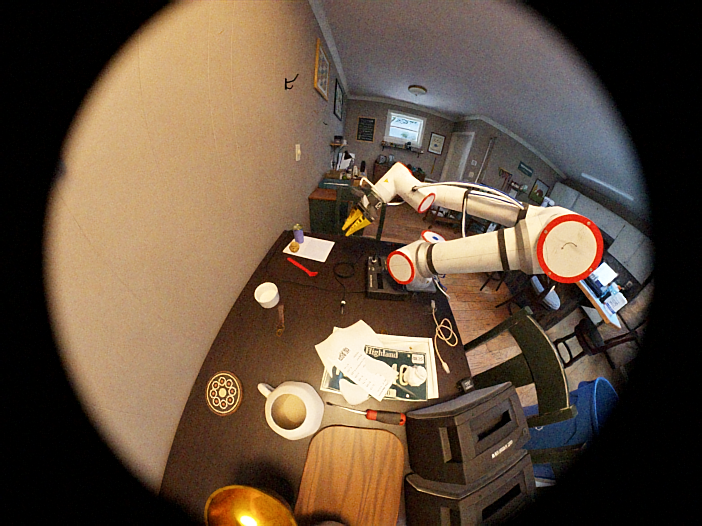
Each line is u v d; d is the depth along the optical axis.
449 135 2.703
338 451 0.197
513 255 0.199
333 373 0.349
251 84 0.324
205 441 0.139
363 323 0.487
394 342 0.435
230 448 0.152
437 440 0.157
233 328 0.414
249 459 0.147
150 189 0.161
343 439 0.221
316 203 1.346
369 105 2.557
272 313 0.486
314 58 0.649
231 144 0.367
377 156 3.335
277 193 0.778
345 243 0.841
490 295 1.548
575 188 1.379
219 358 0.327
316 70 0.731
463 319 1.297
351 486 0.129
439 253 0.360
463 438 0.130
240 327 0.423
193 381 0.256
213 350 0.339
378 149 3.220
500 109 1.136
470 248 0.284
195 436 0.137
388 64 1.086
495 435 0.114
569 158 0.899
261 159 0.560
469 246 0.287
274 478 0.123
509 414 0.136
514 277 1.558
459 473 0.082
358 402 0.294
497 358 0.927
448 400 0.290
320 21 0.432
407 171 0.434
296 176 0.991
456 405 0.203
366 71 1.343
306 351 0.404
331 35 0.635
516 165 2.007
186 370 0.244
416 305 0.562
